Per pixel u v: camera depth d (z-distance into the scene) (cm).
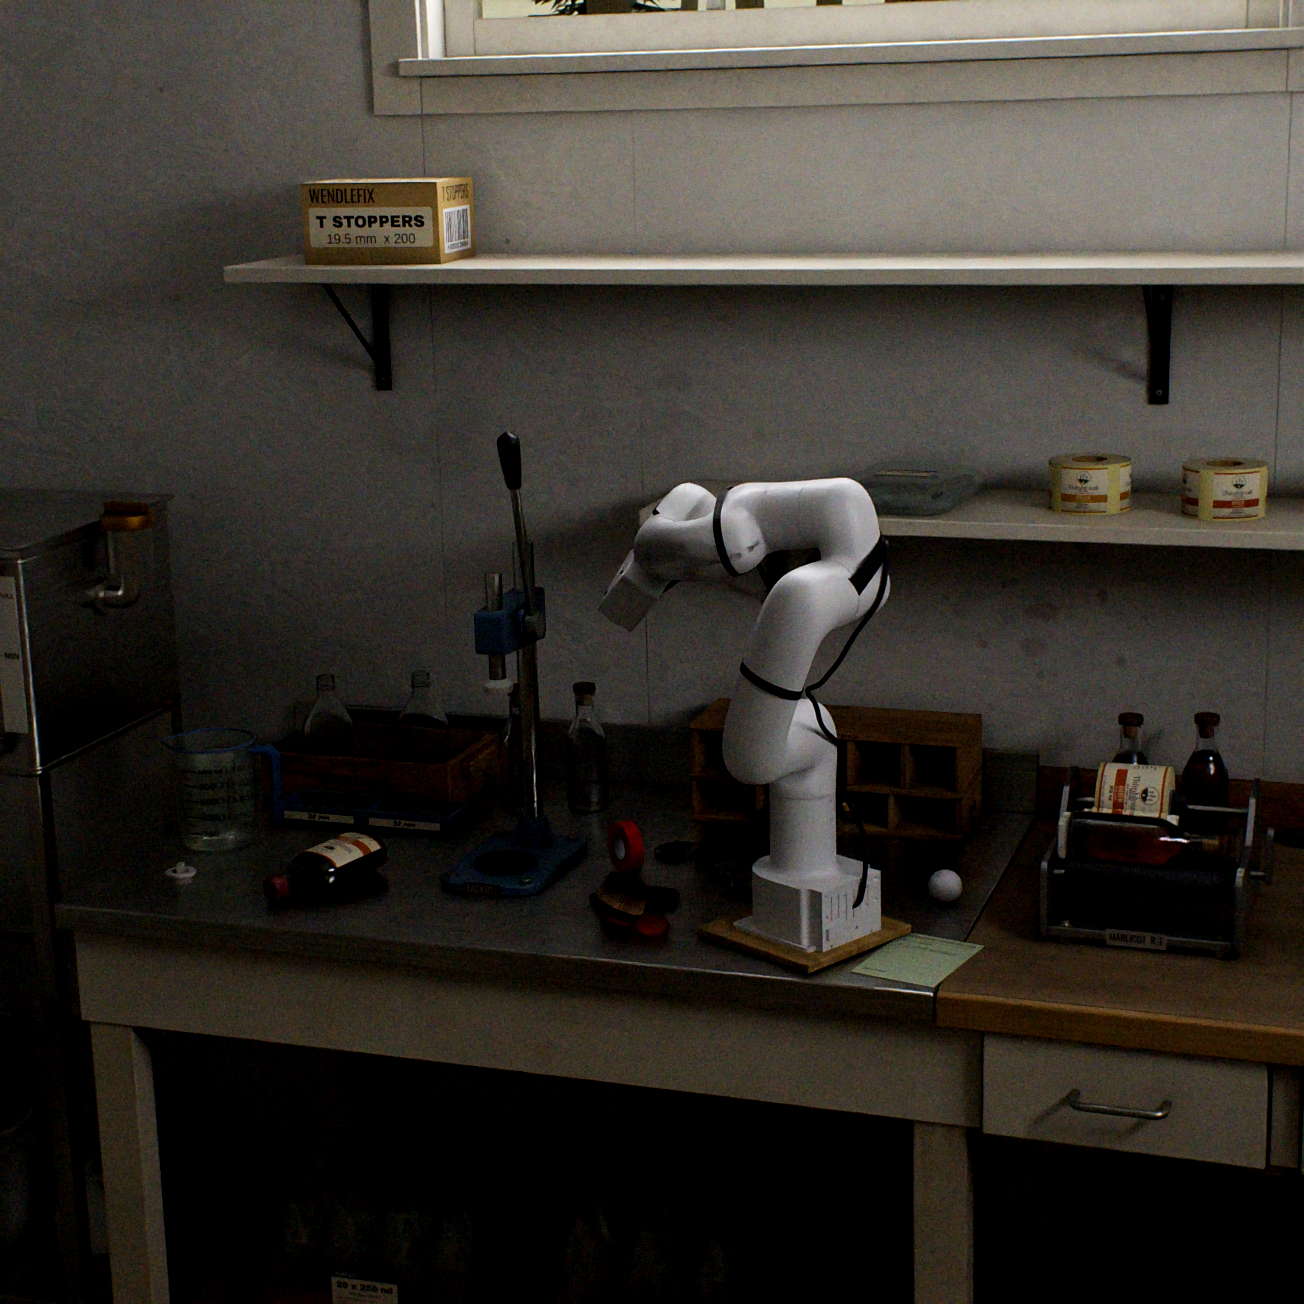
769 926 281.3
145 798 380.8
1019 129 310.2
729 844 320.7
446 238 322.9
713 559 273.2
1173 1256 340.3
